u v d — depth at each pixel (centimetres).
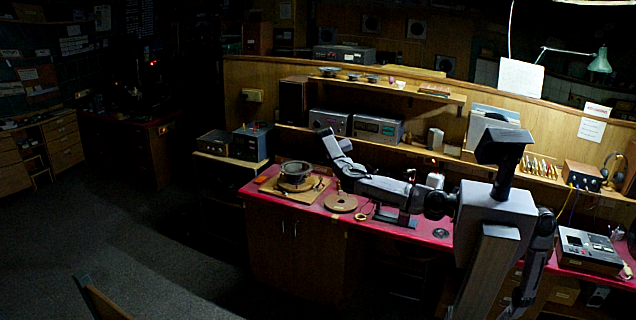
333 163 144.4
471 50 408.5
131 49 480.6
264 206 224.2
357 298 255.4
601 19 311.6
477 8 360.3
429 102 225.4
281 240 230.2
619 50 324.3
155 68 521.7
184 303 237.5
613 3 144.0
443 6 376.2
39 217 308.9
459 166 230.0
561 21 339.0
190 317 226.0
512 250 102.8
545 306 178.6
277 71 261.2
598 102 355.0
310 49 281.4
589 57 340.9
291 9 443.7
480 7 361.1
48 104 385.7
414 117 233.7
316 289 236.2
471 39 400.9
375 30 441.0
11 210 316.8
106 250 277.9
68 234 289.4
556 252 168.7
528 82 191.4
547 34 345.1
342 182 138.4
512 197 117.3
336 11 457.2
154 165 367.1
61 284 230.1
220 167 386.6
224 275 270.2
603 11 308.1
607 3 144.8
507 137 108.3
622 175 168.9
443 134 229.9
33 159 379.6
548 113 192.8
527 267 120.8
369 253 278.7
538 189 214.1
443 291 225.8
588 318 166.3
